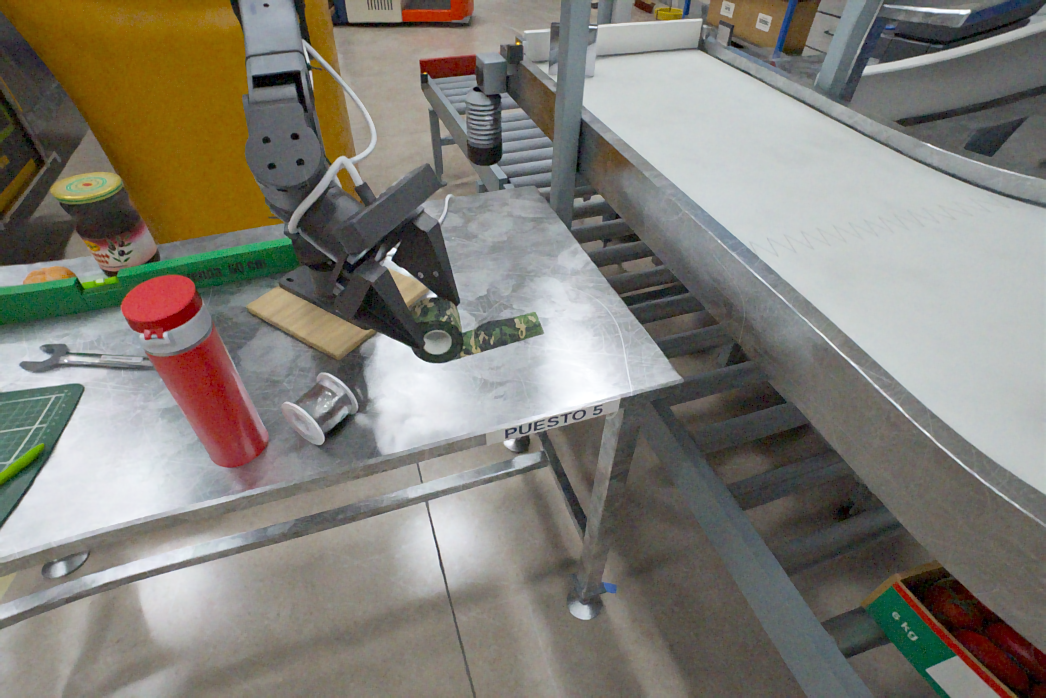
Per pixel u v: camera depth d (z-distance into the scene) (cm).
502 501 148.6
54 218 256.2
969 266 74.2
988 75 138.4
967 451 48.2
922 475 50.9
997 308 67.6
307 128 45.5
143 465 62.4
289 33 59.2
